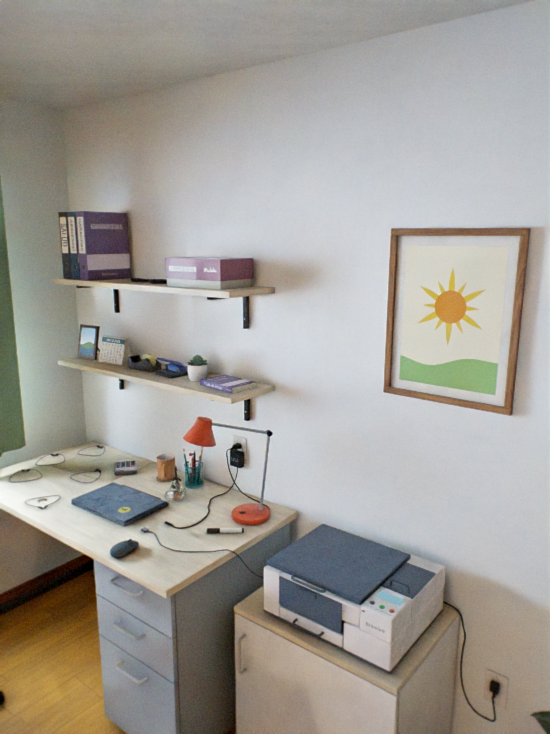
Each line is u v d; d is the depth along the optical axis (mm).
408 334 1911
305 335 2180
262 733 1993
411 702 1713
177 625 1880
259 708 1981
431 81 1739
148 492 2497
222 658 2087
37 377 2932
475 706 2005
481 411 1815
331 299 2082
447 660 1924
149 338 2737
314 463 2257
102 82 2346
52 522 2237
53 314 2955
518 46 1583
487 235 1694
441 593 1913
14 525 2943
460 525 1924
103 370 2564
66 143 2871
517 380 1732
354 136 1921
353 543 2010
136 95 2515
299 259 2138
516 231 1644
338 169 1978
